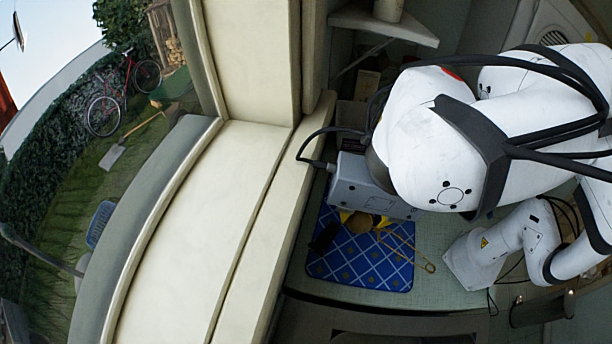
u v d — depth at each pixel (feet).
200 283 0.447
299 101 0.821
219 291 0.441
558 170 0.187
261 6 0.466
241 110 0.825
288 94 0.712
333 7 1.023
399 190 0.384
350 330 1.081
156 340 0.314
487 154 0.214
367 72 1.914
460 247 1.267
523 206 0.776
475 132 0.237
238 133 0.808
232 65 0.653
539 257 0.544
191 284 0.441
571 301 1.139
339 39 1.607
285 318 1.126
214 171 0.683
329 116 0.914
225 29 0.539
